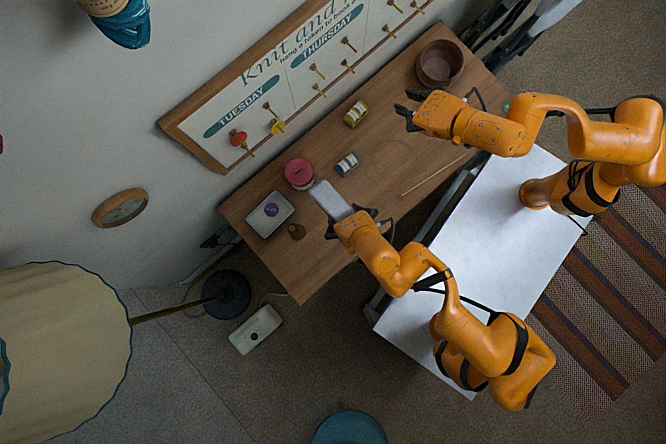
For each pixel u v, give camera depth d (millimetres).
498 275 1522
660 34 2323
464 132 872
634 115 885
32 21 492
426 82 1411
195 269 2048
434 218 2067
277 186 1433
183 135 870
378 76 1478
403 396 2112
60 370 682
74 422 777
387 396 2112
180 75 747
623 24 2329
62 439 2084
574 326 2149
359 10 991
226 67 818
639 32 2324
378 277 896
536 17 1339
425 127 932
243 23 754
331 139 1452
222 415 2098
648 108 876
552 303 2162
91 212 919
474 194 1554
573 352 2136
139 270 1465
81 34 547
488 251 1532
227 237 1970
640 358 2137
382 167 1443
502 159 1569
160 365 2122
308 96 1195
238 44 793
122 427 2091
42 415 675
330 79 1209
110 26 447
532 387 905
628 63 2306
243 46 809
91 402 774
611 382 2123
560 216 1547
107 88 652
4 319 629
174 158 977
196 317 2148
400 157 1447
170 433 2088
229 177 1332
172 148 933
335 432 1823
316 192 1097
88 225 957
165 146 906
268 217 1418
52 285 751
